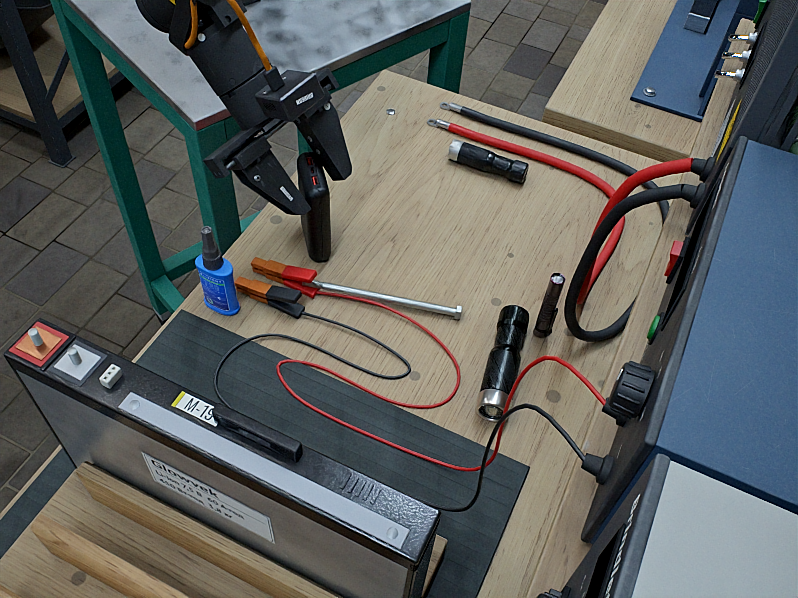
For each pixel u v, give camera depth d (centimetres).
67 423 54.0
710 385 34.5
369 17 106.2
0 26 178.5
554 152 93.4
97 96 124.7
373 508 44.0
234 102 68.3
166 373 70.8
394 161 91.1
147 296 184.8
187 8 62.7
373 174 89.5
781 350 36.0
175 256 165.8
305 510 44.2
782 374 35.1
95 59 120.2
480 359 73.9
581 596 31.6
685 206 59.6
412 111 97.1
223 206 103.4
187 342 73.1
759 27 68.8
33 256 191.0
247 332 74.6
